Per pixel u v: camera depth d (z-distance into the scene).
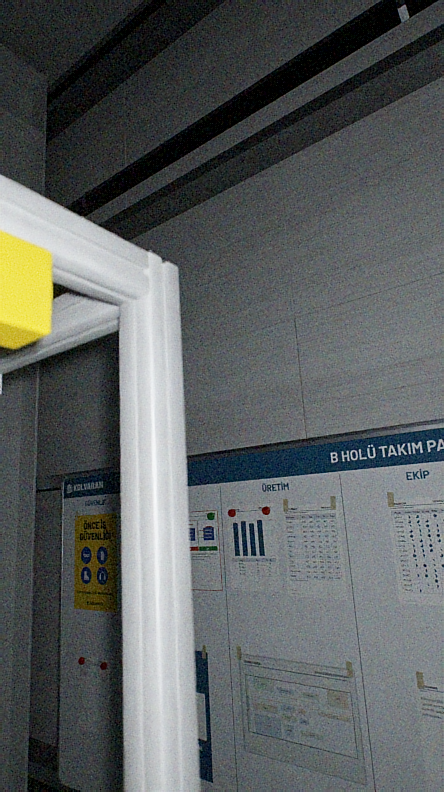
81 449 2.730
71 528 2.404
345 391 1.841
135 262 0.467
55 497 2.806
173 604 0.431
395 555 1.475
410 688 1.397
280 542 1.712
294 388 1.975
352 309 1.875
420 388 1.679
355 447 1.602
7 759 2.425
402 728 1.394
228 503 1.869
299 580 1.647
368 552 1.526
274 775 1.599
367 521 1.542
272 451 1.787
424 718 1.364
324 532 1.620
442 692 1.348
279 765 1.594
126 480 0.453
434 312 1.689
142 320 0.473
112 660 2.107
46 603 2.711
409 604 1.432
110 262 0.438
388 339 1.772
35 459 2.690
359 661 1.493
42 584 2.758
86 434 2.724
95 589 2.235
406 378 1.712
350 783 1.456
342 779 1.471
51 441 2.911
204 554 1.900
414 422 1.519
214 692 1.781
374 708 1.447
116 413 2.600
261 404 2.058
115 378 2.647
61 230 0.408
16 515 2.696
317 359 1.932
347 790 1.458
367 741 1.445
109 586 2.184
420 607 1.414
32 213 0.385
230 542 1.836
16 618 2.565
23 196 0.376
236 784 1.675
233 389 2.158
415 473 1.477
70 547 2.387
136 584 0.429
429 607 1.399
